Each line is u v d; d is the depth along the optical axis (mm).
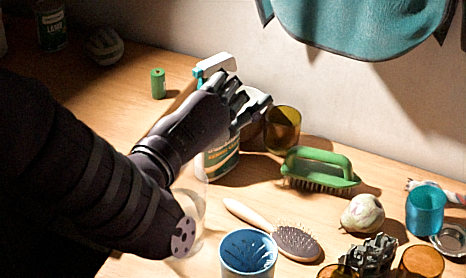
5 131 347
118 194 499
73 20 1323
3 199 1116
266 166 1284
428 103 1252
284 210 1209
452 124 1271
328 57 1238
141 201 533
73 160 431
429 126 1290
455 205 1304
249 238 1001
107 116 1130
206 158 1172
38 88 388
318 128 1371
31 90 378
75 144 432
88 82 1194
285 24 1068
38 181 415
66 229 1114
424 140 1318
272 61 1278
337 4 1030
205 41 1283
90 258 1377
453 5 1072
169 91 1212
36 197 449
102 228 513
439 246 1193
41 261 1395
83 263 1363
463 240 1222
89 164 451
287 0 1038
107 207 491
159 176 667
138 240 563
